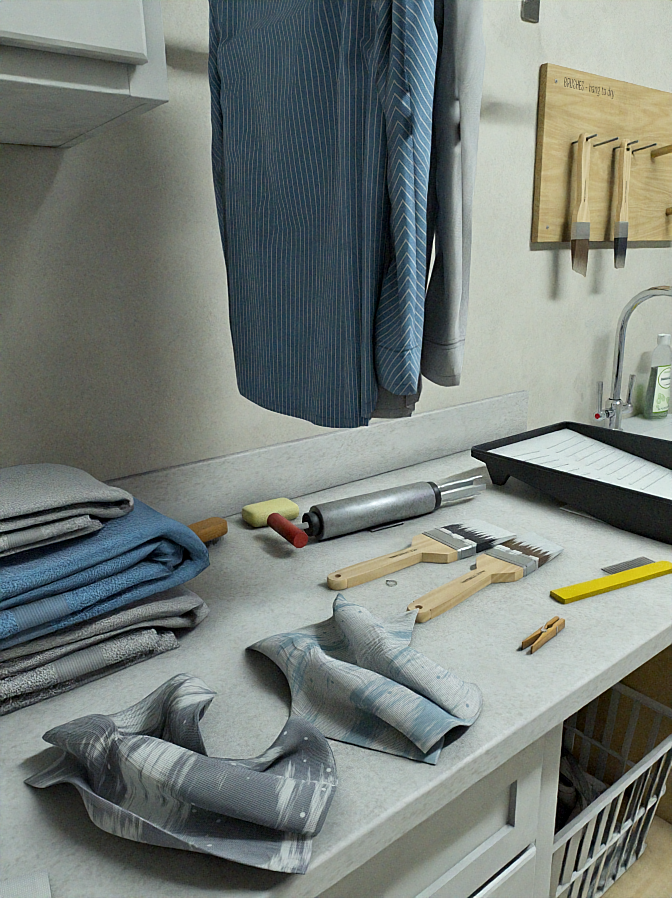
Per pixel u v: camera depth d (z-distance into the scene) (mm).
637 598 794
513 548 904
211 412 1046
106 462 959
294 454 1137
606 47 1450
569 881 1102
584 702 652
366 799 510
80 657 662
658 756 1174
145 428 984
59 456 917
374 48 584
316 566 899
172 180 933
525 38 1295
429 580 851
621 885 1264
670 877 1278
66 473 728
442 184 632
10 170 810
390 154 593
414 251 609
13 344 852
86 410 926
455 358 678
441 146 626
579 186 1409
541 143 1363
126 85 584
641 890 1253
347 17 603
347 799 510
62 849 474
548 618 755
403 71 561
